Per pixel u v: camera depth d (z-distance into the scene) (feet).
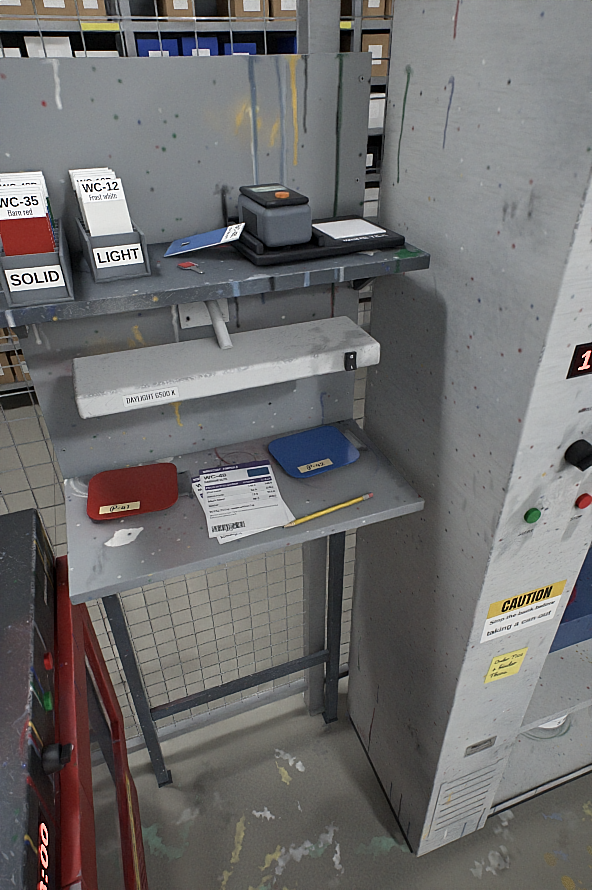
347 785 5.355
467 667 3.259
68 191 2.510
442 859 4.875
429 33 2.359
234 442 3.537
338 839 5.002
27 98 2.296
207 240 2.527
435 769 3.925
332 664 5.313
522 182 2.039
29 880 1.842
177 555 2.749
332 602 4.805
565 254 1.923
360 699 5.240
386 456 3.585
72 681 2.807
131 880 3.408
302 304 3.188
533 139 1.955
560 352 2.147
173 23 8.695
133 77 2.376
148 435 3.300
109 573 2.662
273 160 2.730
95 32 8.907
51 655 2.714
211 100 2.513
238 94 2.536
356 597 4.729
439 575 3.254
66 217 2.561
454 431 2.785
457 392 2.690
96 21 8.384
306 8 2.632
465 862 4.857
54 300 2.090
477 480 2.688
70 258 2.533
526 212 2.049
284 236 2.392
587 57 1.709
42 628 2.757
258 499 3.071
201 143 2.587
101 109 2.395
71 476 3.272
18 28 8.145
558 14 1.774
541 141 1.925
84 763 2.626
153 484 3.137
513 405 2.330
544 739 5.224
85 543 2.831
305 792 5.312
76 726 2.626
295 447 3.410
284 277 2.333
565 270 1.945
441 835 4.630
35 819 2.027
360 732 5.470
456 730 3.665
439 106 2.388
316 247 2.451
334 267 2.391
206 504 3.045
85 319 2.826
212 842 5.003
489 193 2.209
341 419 3.735
